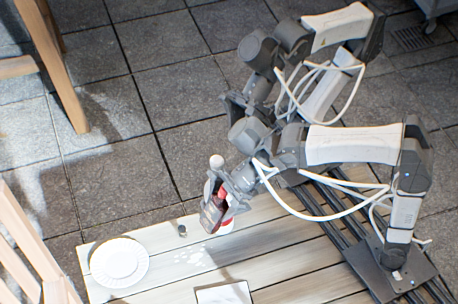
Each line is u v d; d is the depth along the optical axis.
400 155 0.770
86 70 2.283
